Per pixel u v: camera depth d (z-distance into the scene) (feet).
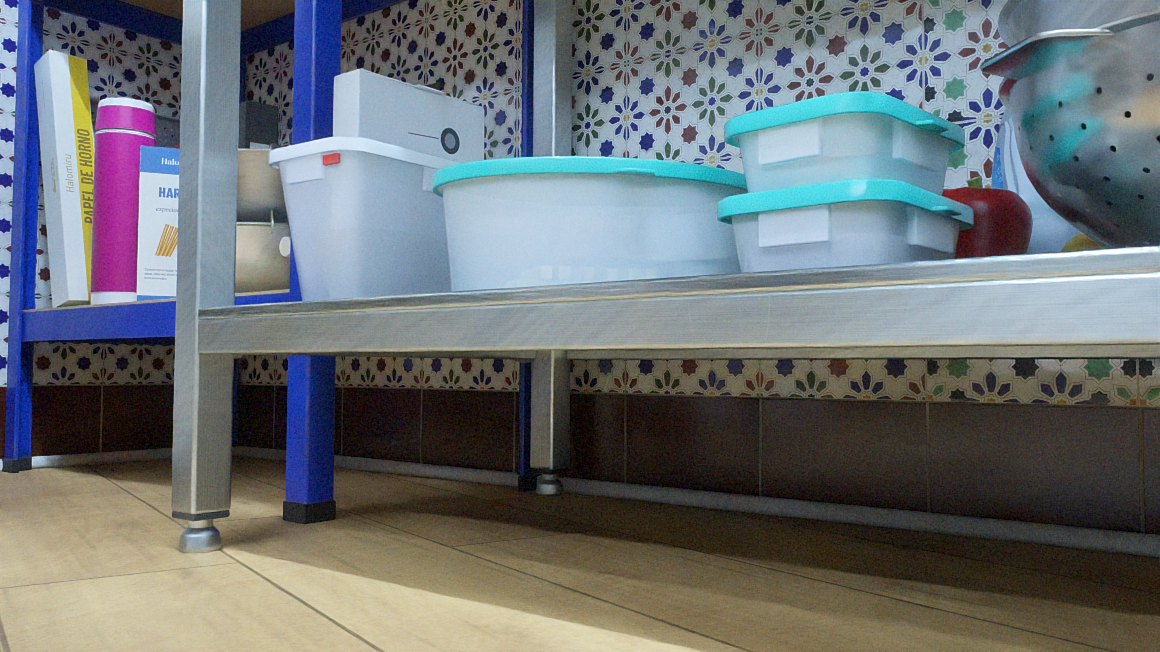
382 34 5.293
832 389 3.593
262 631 2.017
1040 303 1.410
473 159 3.745
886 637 2.000
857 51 3.580
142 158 4.433
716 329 1.748
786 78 3.757
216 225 2.905
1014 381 3.197
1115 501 2.994
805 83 3.706
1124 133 1.636
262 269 4.029
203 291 2.867
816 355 3.494
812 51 3.693
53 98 4.998
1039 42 1.658
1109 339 1.353
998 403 3.223
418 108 3.522
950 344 1.491
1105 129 1.663
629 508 3.827
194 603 2.252
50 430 5.261
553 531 3.276
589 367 4.311
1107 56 1.637
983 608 2.249
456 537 3.149
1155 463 2.931
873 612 2.206
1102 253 1.362
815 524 3.458
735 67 3.901
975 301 1.467
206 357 2.870
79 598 2.294
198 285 2.858
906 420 3.409
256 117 4.763
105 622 2.081
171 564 2.694
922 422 3.374
